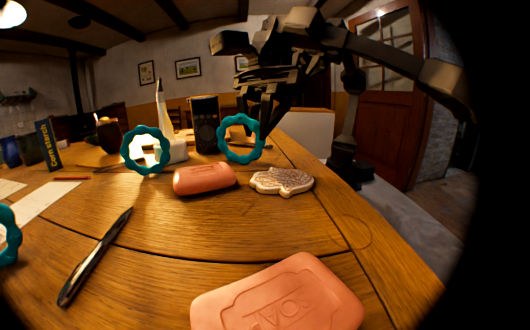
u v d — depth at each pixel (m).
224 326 0.051
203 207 0.189
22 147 0.400
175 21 1.860
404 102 0.918
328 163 0.534
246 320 0.053
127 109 2.794
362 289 0.066
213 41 0.189
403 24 0.696
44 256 0.094
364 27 1.217
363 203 0.149
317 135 1.372
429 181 1.043
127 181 0.269
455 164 1.137
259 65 0.218
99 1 1.072
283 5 1.663
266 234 0.138
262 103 0.226
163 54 2.377
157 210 0.186
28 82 1.398
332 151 0.534
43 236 0.118
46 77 1.715
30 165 0.441
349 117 0.507
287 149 0.372
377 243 0.095
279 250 0.118
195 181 0.204
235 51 0.201
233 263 0.115
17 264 0.071
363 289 0.065
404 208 0.309
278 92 0.214
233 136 0.553
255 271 0.102
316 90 2.692
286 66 0.185
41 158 0.486
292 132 1.481
